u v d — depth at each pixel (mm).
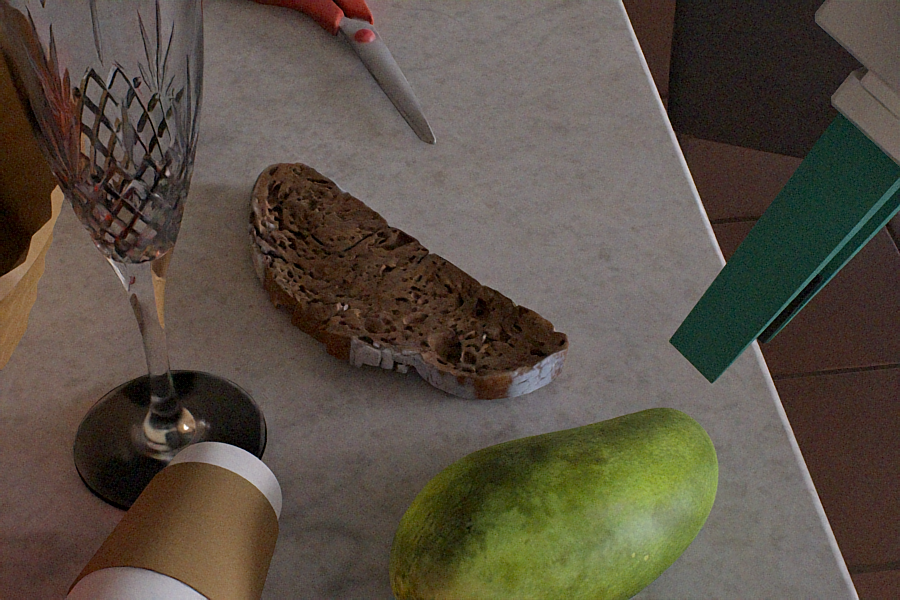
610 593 538
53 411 643
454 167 763
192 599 504
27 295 642
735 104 1773
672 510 554
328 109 798
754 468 622
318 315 666
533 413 644
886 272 2100
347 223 711
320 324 666
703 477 573
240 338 675
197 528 526
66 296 694
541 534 525
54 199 632
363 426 638
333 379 657
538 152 772
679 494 559
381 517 603
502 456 552
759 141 1797
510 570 519
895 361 1976
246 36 846
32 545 592
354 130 785
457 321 663
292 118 792
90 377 657
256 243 702
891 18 393
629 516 540
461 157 769
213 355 667
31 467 621
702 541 595
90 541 594
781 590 579
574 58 832
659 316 687
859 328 2020
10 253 709
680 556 590
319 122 789
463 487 539
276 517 562
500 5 870
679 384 656
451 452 628
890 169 419
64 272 705
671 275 706
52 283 700
